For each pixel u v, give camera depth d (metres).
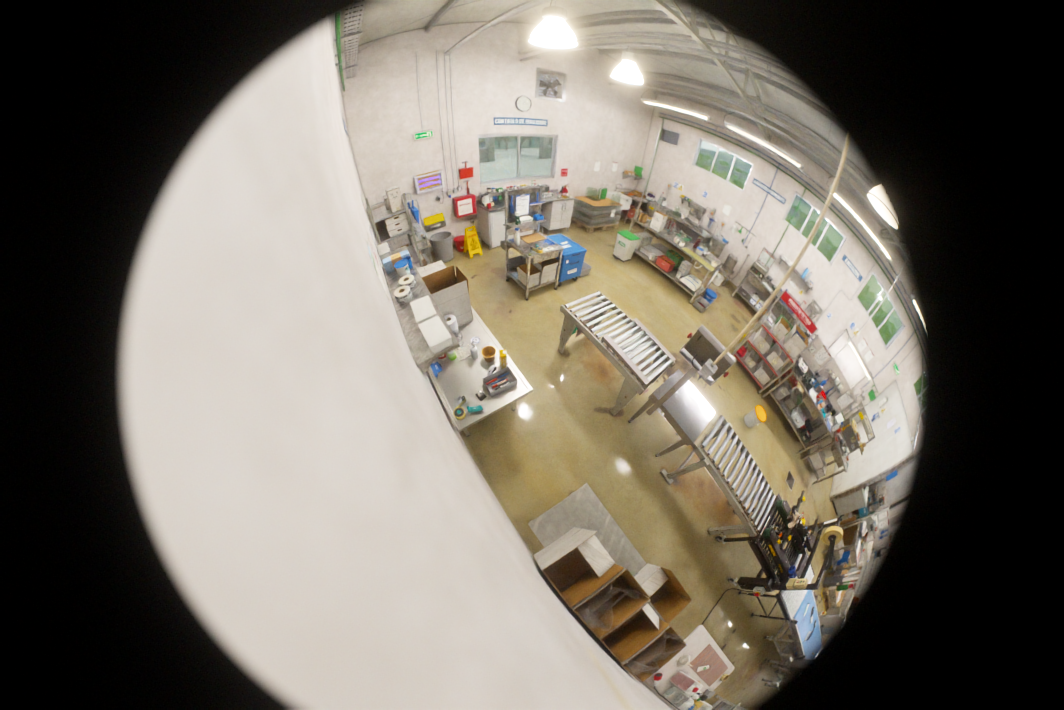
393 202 2.180
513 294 3.732
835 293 1.840
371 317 0.472
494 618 0.172
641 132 3.825
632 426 2.584
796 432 2.177
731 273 4.166
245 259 0.066
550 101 2.636
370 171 2.433
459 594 0.156
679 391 2.054
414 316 1.412
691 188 4.109
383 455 0.207
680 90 1.971
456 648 0.084
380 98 1.464
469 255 4.407
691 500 2.074
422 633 0.075
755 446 2.357
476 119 2.548
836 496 1.331
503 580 0.325
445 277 2.051
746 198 2.957
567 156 3.942
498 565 0.375
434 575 0.145
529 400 2.741
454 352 1.982
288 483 0.066
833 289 1.862
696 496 2.092
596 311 2.510
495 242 4.440
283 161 0.098
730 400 2.776
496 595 0.237
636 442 2.479
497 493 2.180
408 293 1.455
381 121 1.824
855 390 1.724
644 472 2.290
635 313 3.622
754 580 1.049
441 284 2.079
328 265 0.248
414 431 0.409
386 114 1.764
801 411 2.189
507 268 3.702
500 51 1.406
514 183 4.039
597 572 1.065
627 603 0.943
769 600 1.000
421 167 2.878
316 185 0.228
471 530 0.377
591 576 1.124
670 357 2.162
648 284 4.129
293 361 0.112
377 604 0.068
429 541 0.186
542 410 2.678
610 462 2.362
